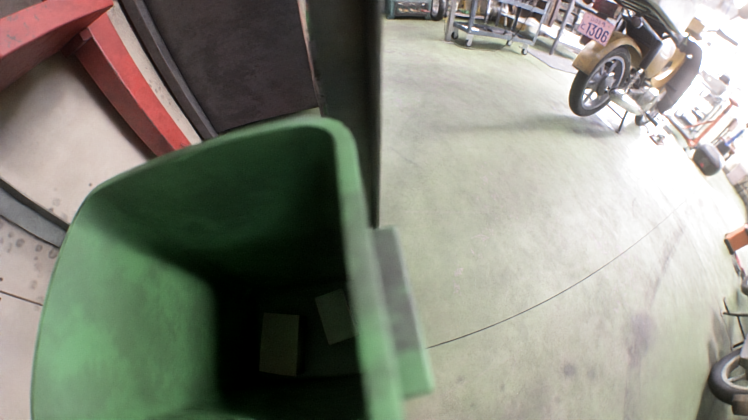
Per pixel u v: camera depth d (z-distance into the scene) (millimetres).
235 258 281
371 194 286
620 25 459
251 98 614
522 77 1153
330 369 361
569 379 323
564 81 1238
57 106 124
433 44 1427
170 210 165
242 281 373
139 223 167
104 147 252
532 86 1084
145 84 276
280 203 193
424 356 92
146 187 133
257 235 235
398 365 90
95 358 81
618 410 234
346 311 388
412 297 108
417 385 84
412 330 98
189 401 164
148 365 138
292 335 353
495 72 1153
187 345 210
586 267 471
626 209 572
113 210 136
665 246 463
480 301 455
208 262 280
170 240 209
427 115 838
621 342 335
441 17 1950
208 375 225
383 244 124
